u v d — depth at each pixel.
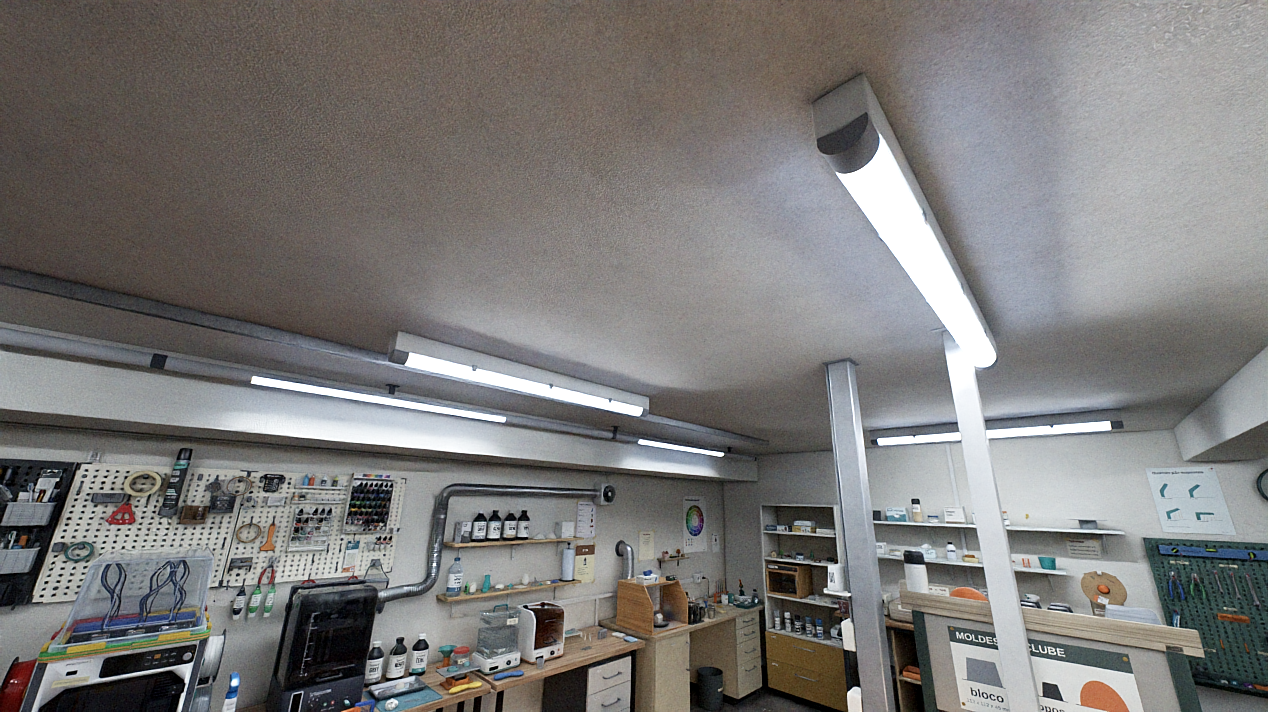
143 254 1.073
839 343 1.555
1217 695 2.641
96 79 0.618
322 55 0.577
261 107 0.657
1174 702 1.082
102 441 1.952
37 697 1.405
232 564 2.129
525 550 3.327
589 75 0.596
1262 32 0.524
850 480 1.615
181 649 1.641
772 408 2.628
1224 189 0.778
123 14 0.533
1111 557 3.049
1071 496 3.247
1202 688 2.683
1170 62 0.561
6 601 1.697
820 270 1.076
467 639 2.915
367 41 0.558
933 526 3.795
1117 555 3.032
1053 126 0.658
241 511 2.220
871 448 4.270
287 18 0.533
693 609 3.694
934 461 3.888
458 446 2.612
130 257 1.088
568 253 1.026
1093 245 0.950
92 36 0.559
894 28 0.529
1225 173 0.742
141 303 1.312
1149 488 2.994
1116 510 3.078
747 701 3.973
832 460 4.504
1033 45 0.544
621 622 3.536
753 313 1.326
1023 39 0.538
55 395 1.586
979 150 0.706
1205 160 0.715
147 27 0.547
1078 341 1.487
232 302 1.332
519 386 1.853
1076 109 0.630
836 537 4.002
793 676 3.993
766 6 0.508
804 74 0.588
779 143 0.701
